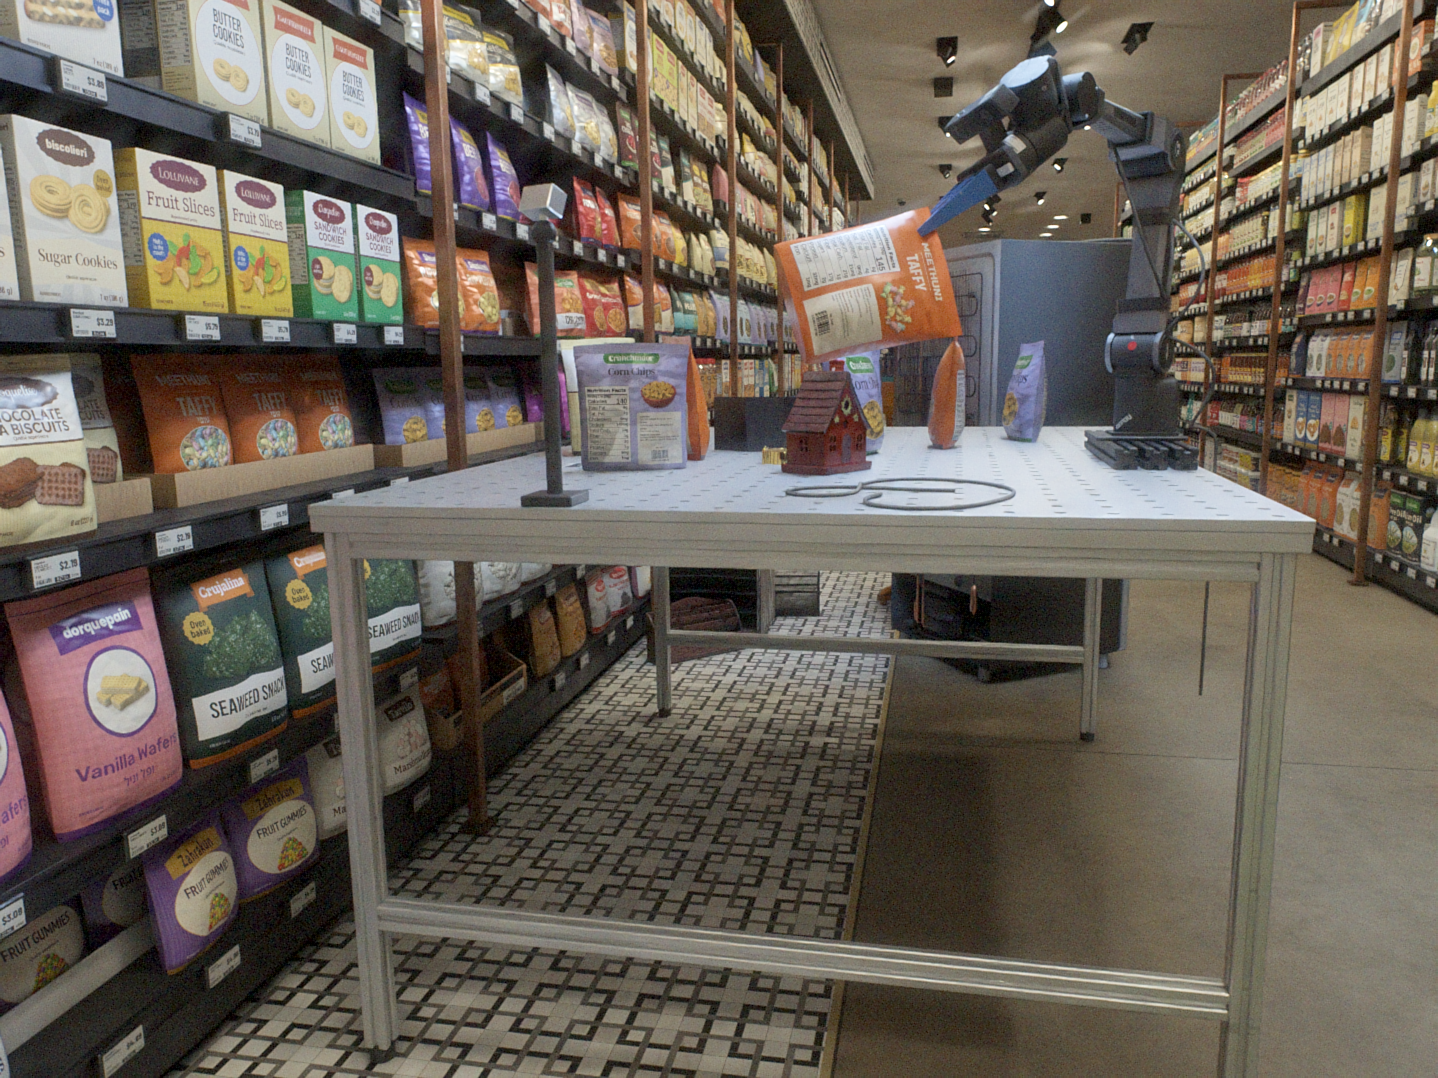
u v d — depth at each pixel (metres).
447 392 1.888
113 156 1.234
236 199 1.396
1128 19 6.159
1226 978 1.126
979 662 2.943
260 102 1.441
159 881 1.303
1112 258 2.796
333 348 1.934
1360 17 4.331
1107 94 7.927
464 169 2.064
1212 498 1.166
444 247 1.844
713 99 4.234
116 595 1.257
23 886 1.077
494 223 2.152
